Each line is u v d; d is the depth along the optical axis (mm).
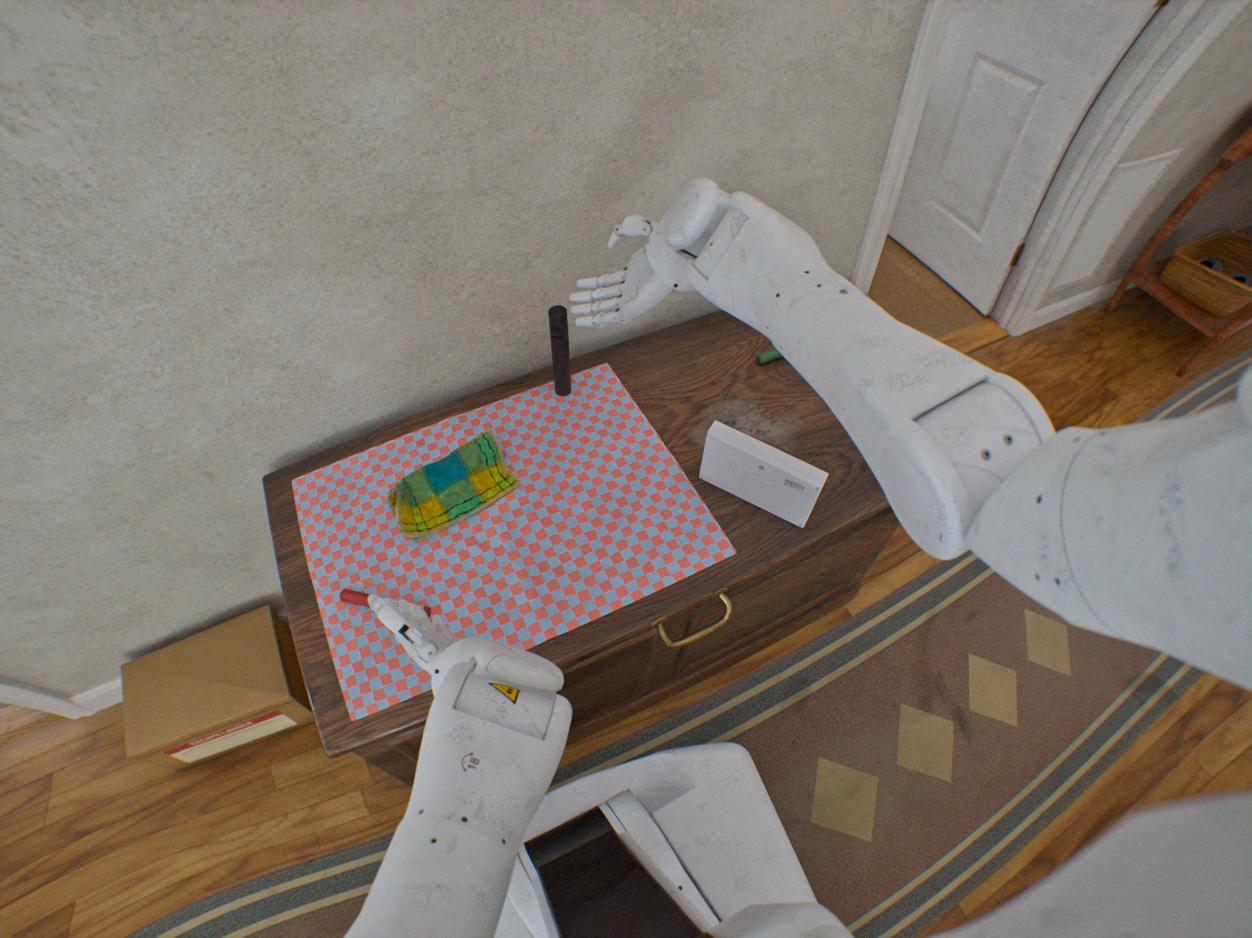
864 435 395
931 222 2000
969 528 322
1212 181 1596
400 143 674
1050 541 230
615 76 726
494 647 531
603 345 1121
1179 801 1071
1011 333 1930
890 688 1258
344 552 847
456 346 969
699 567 845
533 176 800
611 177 856
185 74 486
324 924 954
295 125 586
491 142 731
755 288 497
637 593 823
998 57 1444
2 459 668
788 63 804
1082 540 207
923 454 326
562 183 829
